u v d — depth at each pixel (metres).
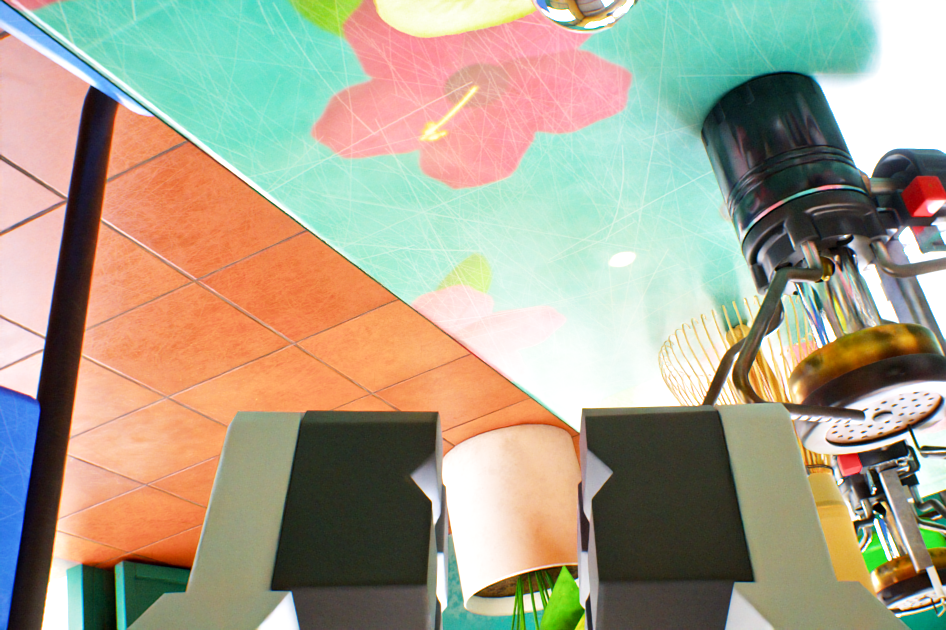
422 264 0.329
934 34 0.288
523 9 0.212
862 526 0.444
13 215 1.425
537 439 2.298
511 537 2.186
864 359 0.247
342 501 0.074
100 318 1.662
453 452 2.327
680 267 0.363
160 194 1.451
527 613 2.628
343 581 0.069
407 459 0.077
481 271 0.339
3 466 0.552
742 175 0.281
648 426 0.079
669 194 0.325
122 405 1.895
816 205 0.267
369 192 0.295
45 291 1.576
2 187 1.376
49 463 0.577
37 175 1.371
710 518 0.073
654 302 0.379
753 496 0.074
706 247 0.355
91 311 1.642
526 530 2.189
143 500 2.235
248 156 0.272
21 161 1.345
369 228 0.308
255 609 0.067
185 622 0.066
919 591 0.430
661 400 0.450
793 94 0.284
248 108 0.258
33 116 1.286
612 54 0.269
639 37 0.266
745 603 0.068
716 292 0.382
